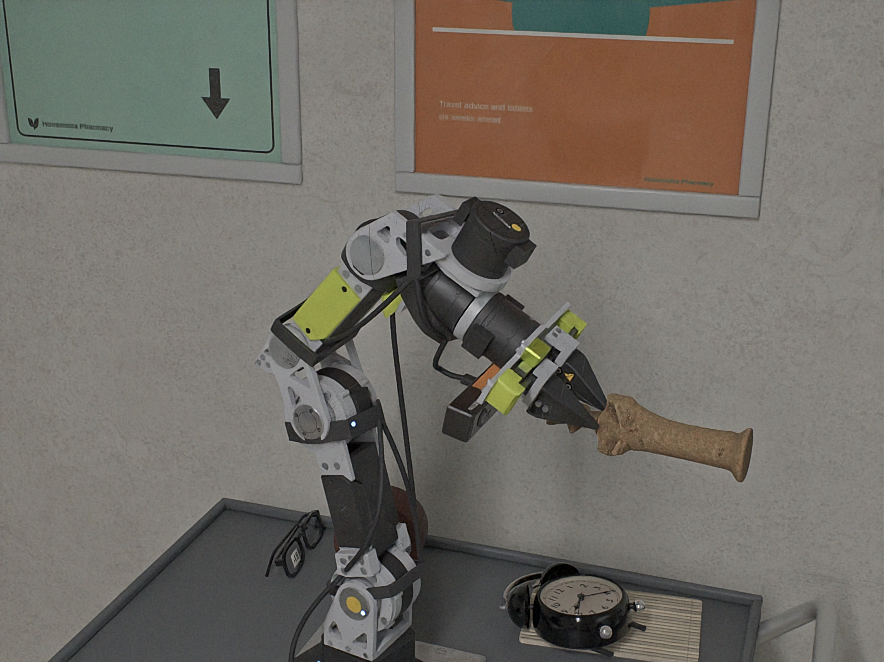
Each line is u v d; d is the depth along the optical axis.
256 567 1.616
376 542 1.276
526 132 1.599
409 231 1.104
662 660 1.430
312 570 1.610
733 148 1.538
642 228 1.606
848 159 1.511
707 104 1.528
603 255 1.631
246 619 1.506
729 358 1.634
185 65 1.689
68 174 1.798
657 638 1.469
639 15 1.514
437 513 1.829
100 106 1.743
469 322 1.124
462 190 1.638
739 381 1.641
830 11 1.460
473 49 1.580
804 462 1.656
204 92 1.696
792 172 1.533
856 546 1.677
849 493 1.654
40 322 1.897
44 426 1.961
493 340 1.121
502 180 1.620
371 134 1.658
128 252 1.816
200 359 1.845
